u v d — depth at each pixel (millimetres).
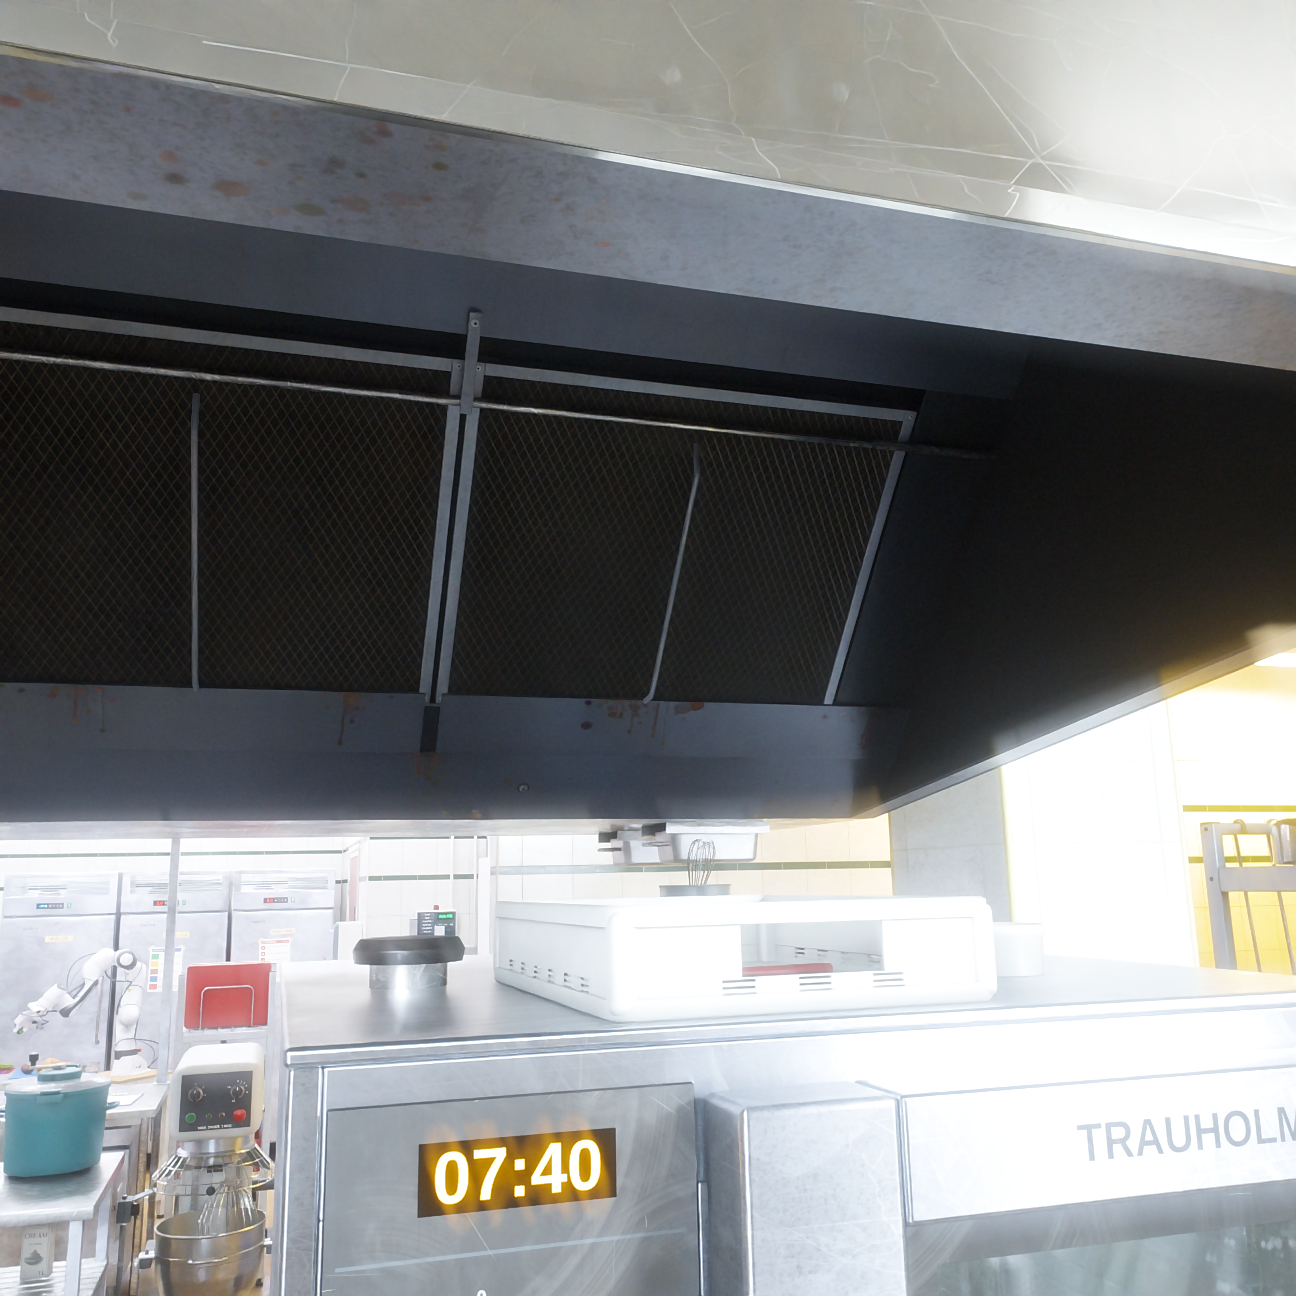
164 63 335
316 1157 678
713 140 387
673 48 390
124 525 1150
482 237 423
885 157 409
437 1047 706
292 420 1139
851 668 1455
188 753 1282
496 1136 703
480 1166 697
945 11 429
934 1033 808
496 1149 702
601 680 1373
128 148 370
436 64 363
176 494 1147
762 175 390
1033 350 1282
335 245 1065
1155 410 1098
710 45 395
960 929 861
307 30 352
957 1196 713
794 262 444
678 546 1311
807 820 1610
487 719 1353
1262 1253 1003
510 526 1249
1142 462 1111
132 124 358
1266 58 475
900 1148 711
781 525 1330
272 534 1190
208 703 1258
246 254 1051
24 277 1018
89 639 1198
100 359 1062
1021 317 492
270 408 1129
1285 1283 980
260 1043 8250
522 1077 720
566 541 1274
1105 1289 1083
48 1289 3977
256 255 1054
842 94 408
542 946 960
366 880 6858
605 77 381
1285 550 949
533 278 1122
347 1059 690
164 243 1031
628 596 1326
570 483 1241
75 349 1062
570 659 1349
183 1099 3843
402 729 1332
